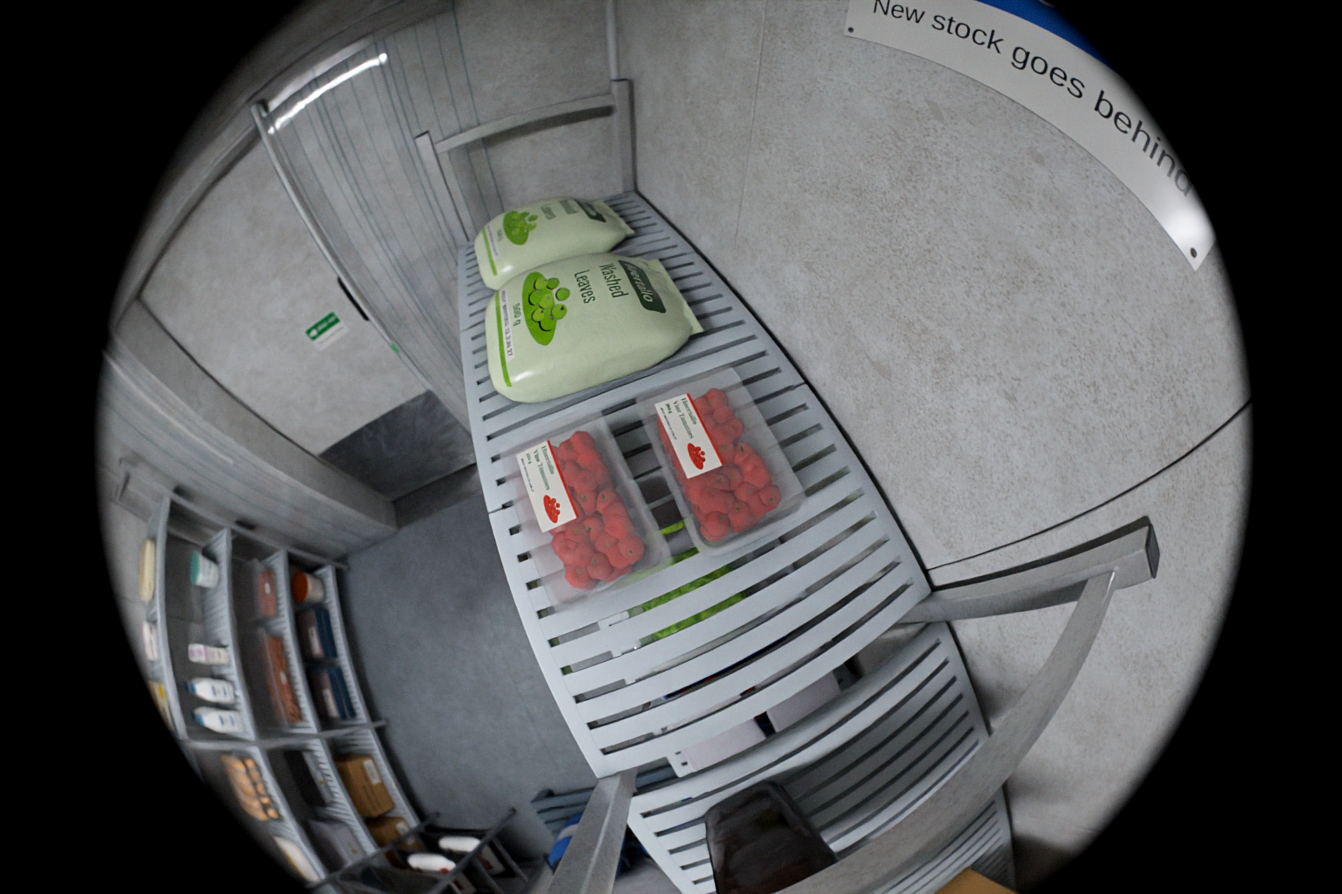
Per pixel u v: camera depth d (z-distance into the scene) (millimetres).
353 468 1411
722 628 339
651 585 360
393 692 1298
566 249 546
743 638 334
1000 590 217
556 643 352
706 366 486
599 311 430
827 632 333
